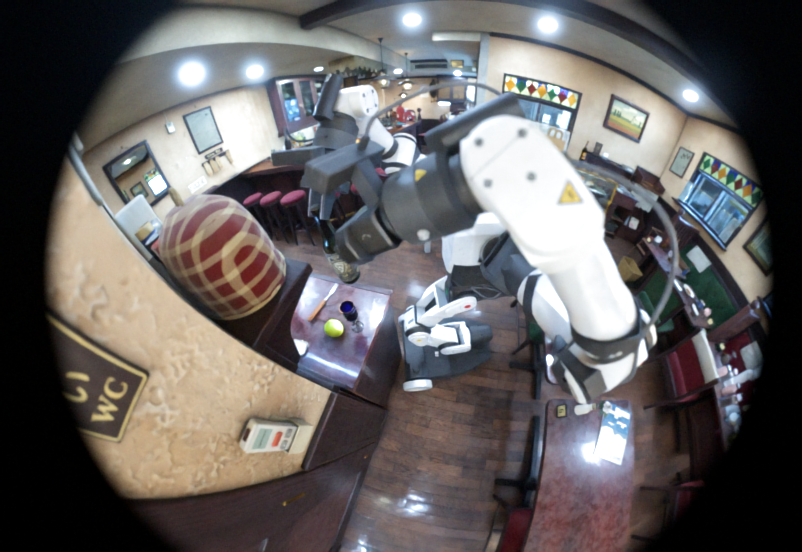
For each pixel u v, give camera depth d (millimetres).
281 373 251
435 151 164
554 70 1396
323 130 294
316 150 249
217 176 1771
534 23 818
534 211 112
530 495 688
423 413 1203
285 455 248
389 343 1005
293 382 280
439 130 156
